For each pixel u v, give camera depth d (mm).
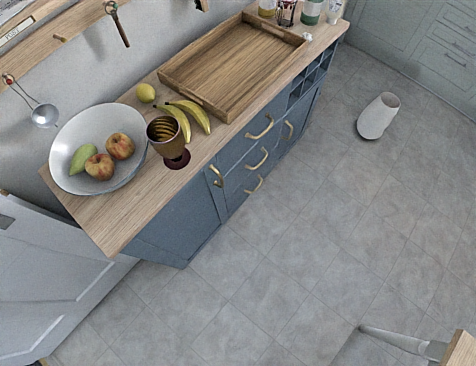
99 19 549
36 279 771
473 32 1261
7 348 838
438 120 1771
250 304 1324
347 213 1504
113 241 568
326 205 1527
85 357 1213
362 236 1448
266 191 1570
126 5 592
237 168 961
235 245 1448
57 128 668
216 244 1452
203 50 796
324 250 1424
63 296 988
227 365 1206
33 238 653
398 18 1590
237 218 1509
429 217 1478
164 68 720
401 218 1482
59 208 863
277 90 738
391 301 1299
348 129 1737
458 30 1350
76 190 549
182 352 1233
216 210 1125
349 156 1654
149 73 823
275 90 729
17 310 766
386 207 1512
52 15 466
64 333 1200
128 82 777
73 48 560
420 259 1381
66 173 583
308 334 1255
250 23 839
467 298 1273
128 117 632
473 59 1410
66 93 625
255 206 1535
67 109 658
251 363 1208
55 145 577
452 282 1317
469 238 1413
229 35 825
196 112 663
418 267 1364
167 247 913
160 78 727
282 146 1380
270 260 1412
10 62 446
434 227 1452
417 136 1712
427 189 1551
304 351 1223
